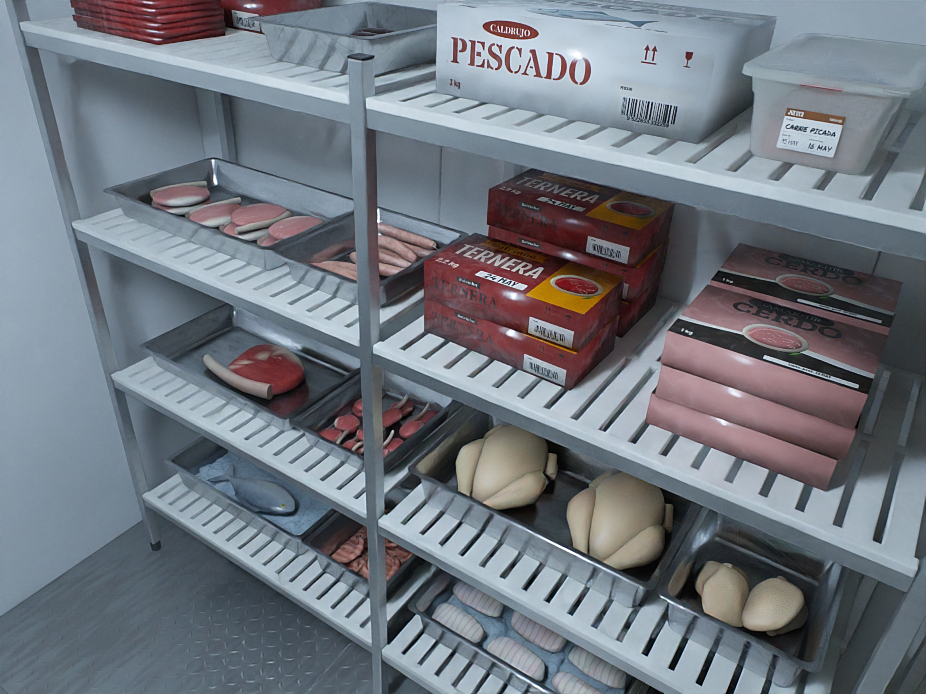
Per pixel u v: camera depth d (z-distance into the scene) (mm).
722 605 1307
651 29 925
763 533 1442
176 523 2096
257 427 1753
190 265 1526
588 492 1465
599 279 1227
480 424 1692
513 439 1561
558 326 1160
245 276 1495
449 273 1239
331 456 1674
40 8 1636
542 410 1147
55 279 1867
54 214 1811
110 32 1394
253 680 1915
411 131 1050
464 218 1700
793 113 837
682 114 922
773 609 1282
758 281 1185
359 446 1673
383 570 1614
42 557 2107
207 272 1502
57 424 2007
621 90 952
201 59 1242
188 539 2313
